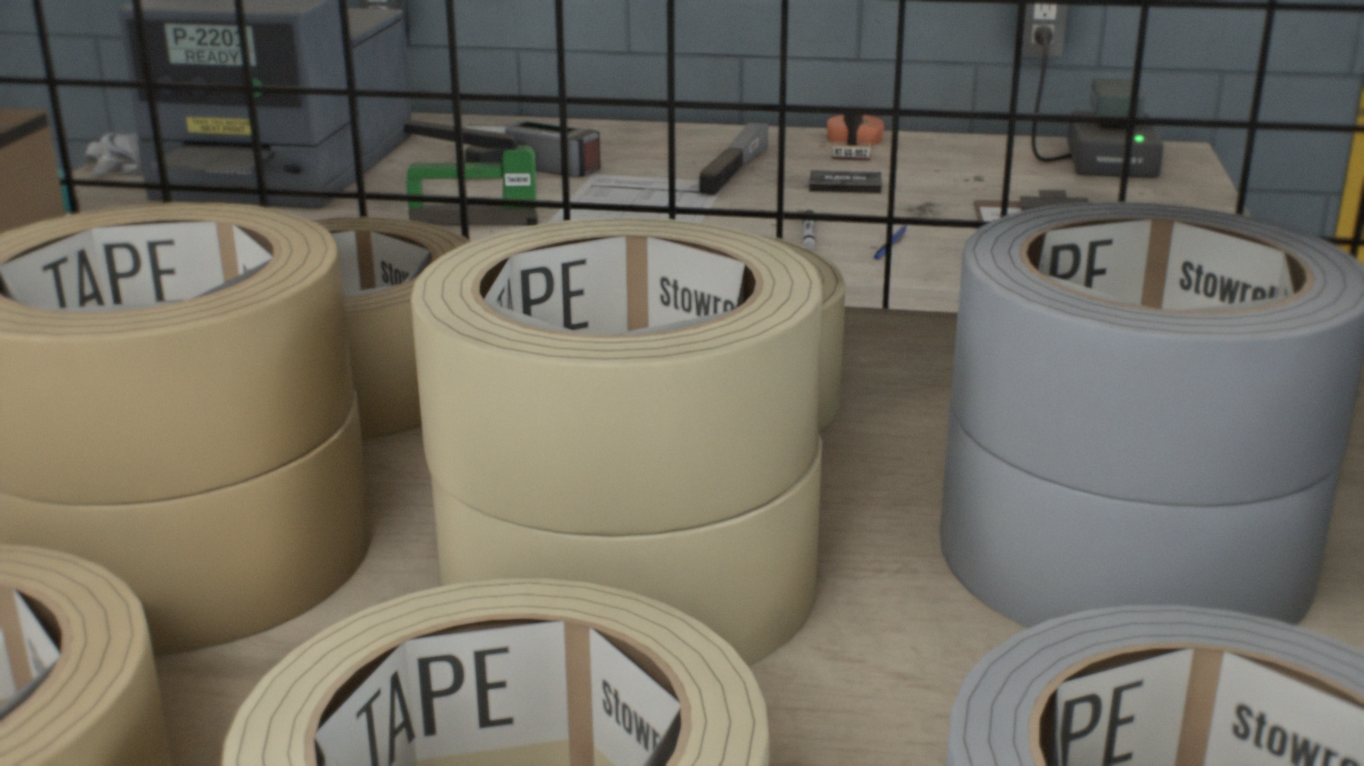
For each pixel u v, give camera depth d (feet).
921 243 6.800
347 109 7.513
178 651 1.361
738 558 1.284
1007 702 1.037
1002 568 1.397
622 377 1.182
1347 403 1.316
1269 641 1.102
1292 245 1.425
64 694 1.049
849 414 1.813
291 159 7.195
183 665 1.347
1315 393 1.267
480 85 8.915
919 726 1.264
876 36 8.429
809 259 1.853
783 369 1.255
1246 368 1.232
